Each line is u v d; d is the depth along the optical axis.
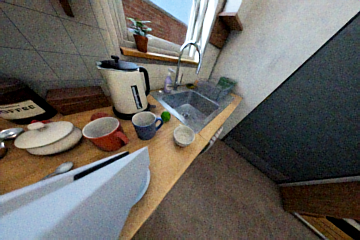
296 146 0.871
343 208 0.651
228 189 0.972
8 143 0.216
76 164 0.214
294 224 0.859
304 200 0.851
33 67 0.267
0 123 0.248
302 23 0.603
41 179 0.174
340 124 0.650
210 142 0.488
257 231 0.765
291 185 1.031
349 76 0.561
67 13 0.247
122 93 0.292
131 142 0.290
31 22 0.229
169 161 0.269
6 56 0.232
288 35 0.660
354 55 0.527
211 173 1.067
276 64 0.757
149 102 0.505
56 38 0.266
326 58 0.592
